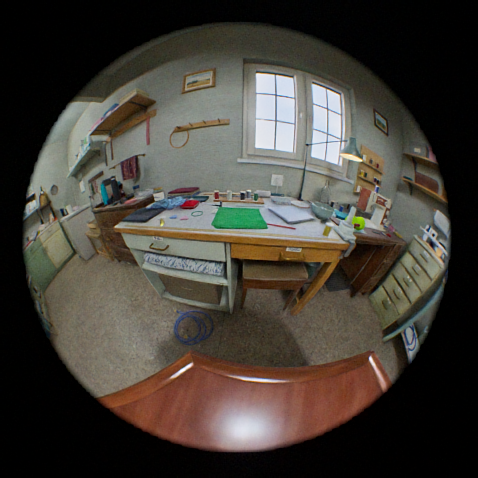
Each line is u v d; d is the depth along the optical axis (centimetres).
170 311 80.5
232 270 62.0
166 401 5.1
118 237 87.1
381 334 36.1
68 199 89.0
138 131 63.7
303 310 82.6
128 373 26.9
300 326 71.2
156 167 85.0
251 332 71.3
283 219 50.0
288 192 88.1
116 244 94.0
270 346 61.3
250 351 59.2
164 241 46.8
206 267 62.1
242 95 50.1
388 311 41.2
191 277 62.7
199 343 62.4
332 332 60.1
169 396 6.1
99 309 58.6
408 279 29.2
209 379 10.2
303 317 77.3
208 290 73.2
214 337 67.4
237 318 81.0
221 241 41.4
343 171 72.9
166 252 50.4
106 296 73.5
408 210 42.2
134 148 73.0
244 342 64.9
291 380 9.2
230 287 61.8
